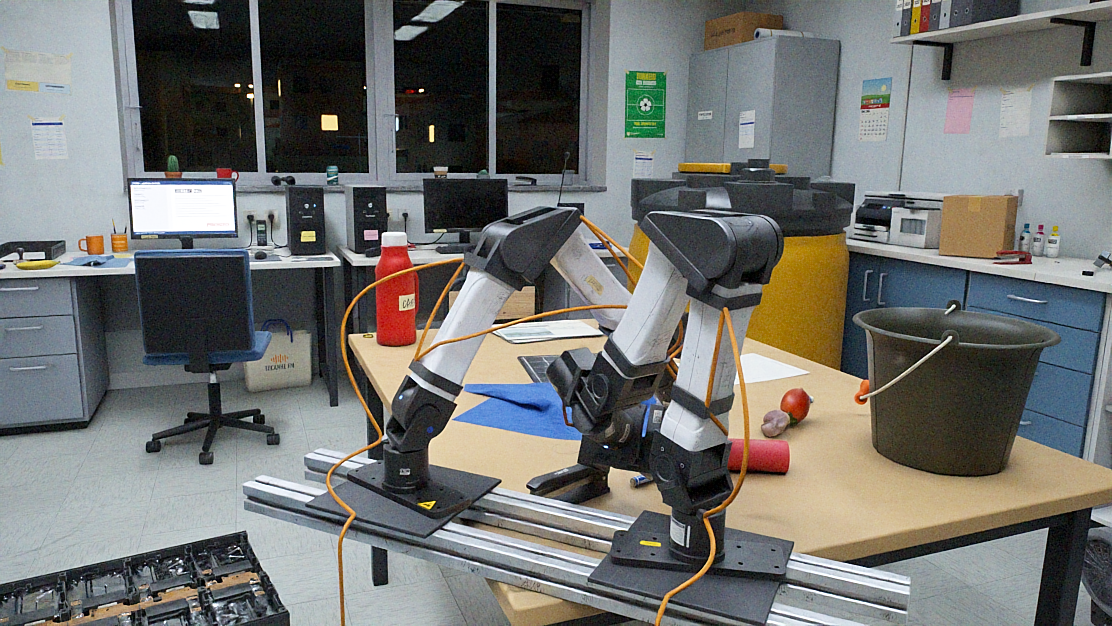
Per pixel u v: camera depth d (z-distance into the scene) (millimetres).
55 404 3535
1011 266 2902
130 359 4270
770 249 824
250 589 2050
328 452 1257
